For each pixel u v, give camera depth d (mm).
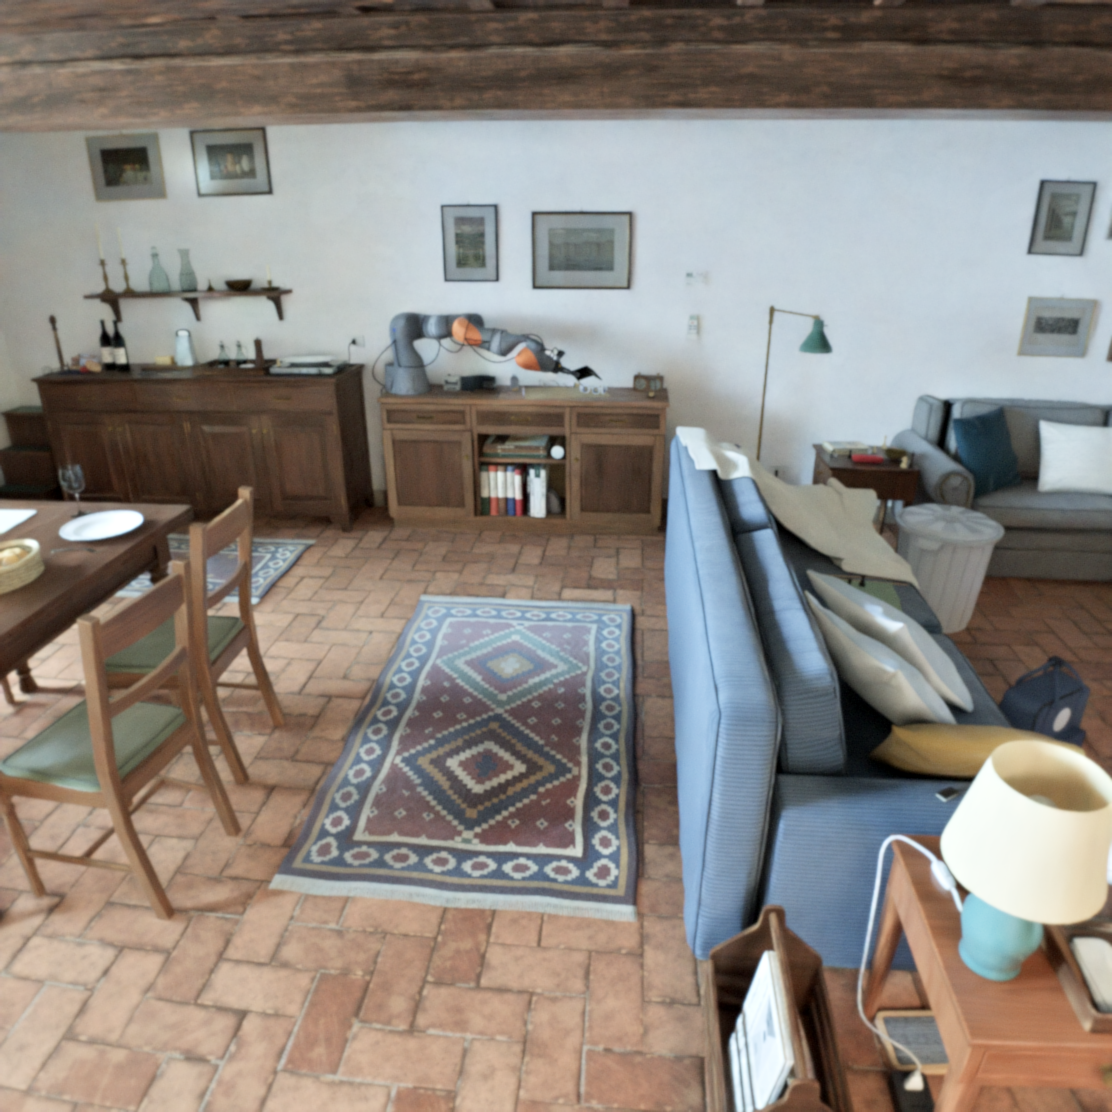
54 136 4453
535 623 3682
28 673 3125
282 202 4486
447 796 2587
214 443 4614
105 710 1853
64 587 2269
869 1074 1715
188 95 2706
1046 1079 1256
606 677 3252
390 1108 1660
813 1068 1664
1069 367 4394
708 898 1832
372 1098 1678
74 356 4986
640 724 2962
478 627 3648
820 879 1773
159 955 2011
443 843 2391
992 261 4222
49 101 2753
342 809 2528
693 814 1932
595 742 2852
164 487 4763
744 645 1862
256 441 4580
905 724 2032
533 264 4469
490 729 2926
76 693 3147
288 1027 1832
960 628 3591
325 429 4508
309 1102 1667
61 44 2643
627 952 2034
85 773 1992
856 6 2359
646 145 4182
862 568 3143
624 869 2292
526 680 3234
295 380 4388
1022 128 3950
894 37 2417
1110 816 1127
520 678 3248
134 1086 1686
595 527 4685
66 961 1984
